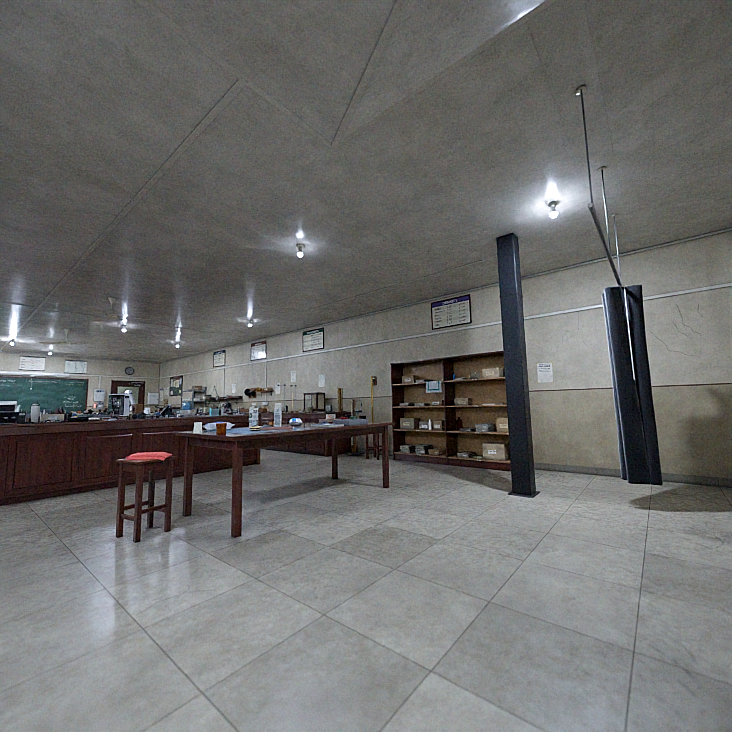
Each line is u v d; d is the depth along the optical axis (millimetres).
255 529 2962
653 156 2875
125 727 1142
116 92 2190
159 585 2057
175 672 1376
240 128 2494
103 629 1655
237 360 10992
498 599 1835
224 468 5885
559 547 2467
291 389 9175
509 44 1948
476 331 6049
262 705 1215
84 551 2577
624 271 4764
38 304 6489
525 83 2189
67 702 1245
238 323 8296
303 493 4144
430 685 1286
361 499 3827
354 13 1620
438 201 3451
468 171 3012
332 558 2369
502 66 2075
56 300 6278
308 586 2009
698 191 3378
